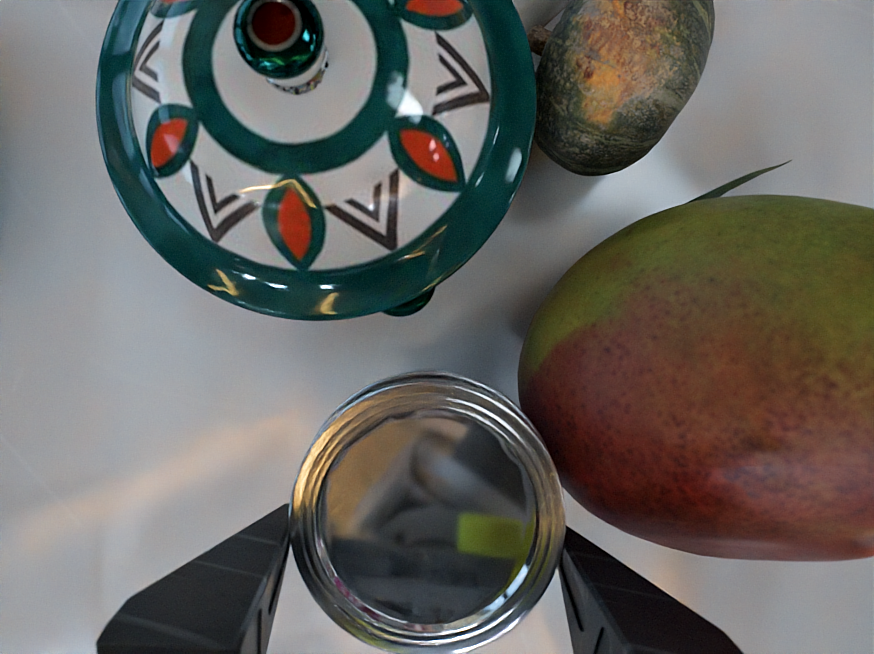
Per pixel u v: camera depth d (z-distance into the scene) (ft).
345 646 0.754
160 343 0.751
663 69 0.521
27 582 0.751
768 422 0.390
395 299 0.537
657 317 0.441
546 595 0.755
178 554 0.752
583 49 0.537
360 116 0.458
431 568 0.473
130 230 0.750
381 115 0.460
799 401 0.379
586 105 0.549
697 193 0.754
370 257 0.514
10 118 0.748
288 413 0.752
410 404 0.463
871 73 0.755
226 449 0.752
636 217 0.754
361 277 0.528
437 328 0.753
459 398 0.464
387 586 0.473
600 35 0.525
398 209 0.486
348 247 0.497
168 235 0.532
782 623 0.757
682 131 0.754
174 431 0.751
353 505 0.472
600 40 0.525
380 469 0.472
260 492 0.752
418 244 0.525
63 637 0.751
